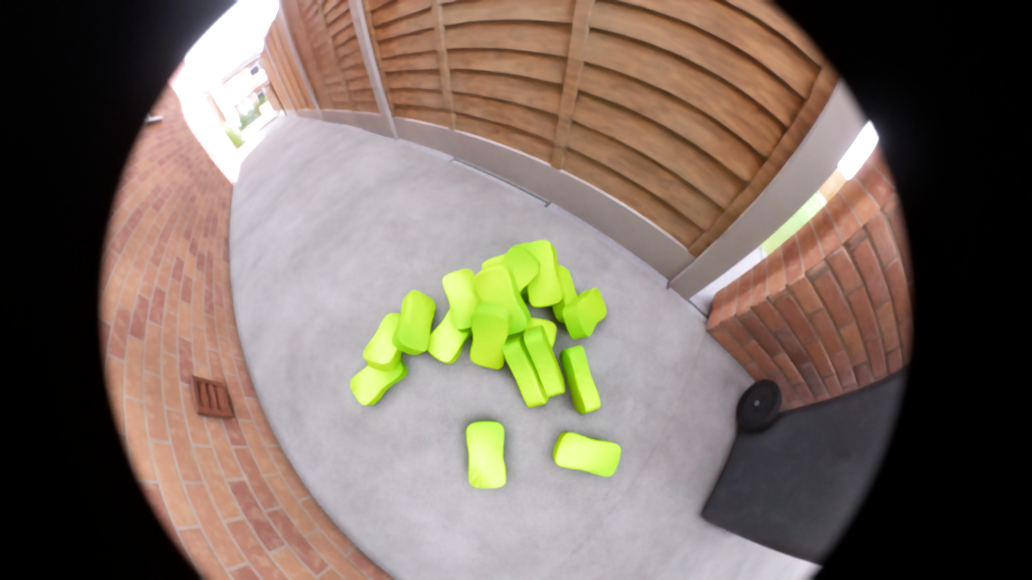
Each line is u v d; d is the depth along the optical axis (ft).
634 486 1.599
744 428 1.592
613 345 2.160
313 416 1.795
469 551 1.364
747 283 1.732
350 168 3.445
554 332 2.062
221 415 1.010
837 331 0.651
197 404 0.752
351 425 1.803
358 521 1.391
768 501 0.674
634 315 2.286
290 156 4.259
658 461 1.680
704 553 1.063
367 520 1.412
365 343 2.137
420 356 2.104
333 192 3.159
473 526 1.484
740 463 1.328
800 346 1.126
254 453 1.155
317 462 1.599
